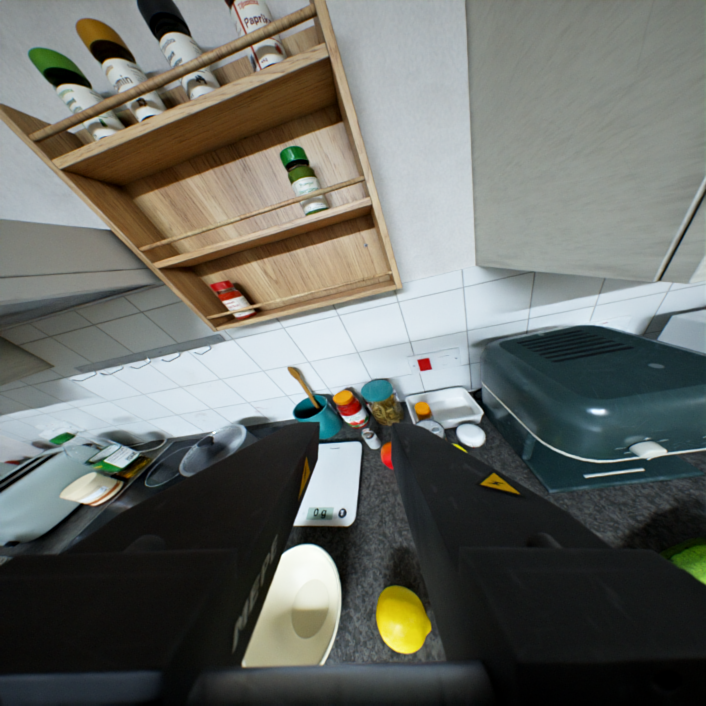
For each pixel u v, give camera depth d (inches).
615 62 5.74
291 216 14.76
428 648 10.57
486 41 9.28
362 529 15.84
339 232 15.41
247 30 8.75
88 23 8.60
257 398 27.32
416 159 13.06
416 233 15.64
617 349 12.82
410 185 13.86
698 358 10.79
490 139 10.99
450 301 18.83
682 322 16.71
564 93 7.13
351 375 24.73
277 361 23.26
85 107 10.05
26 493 21.52
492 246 13.99
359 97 11.46
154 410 28.82
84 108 10.06
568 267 9.17
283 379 25.09
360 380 25.29
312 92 10.31
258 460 2.69
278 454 2.85
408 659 10.42
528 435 14.51
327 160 12.93
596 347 13.45
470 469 2.61
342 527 16.28
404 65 10.79
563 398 10.83
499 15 8.34
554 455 16.60
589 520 13.34
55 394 26.56
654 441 10.00
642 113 5.58
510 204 11.18
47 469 23.30
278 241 15.76
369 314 19.61
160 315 19.54
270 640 11.46
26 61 10.64
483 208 13.53
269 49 9.04
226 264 16.79
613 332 14.45
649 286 18.06
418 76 11.02
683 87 4.84
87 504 24.69
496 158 11.03
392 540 14.82
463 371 24.43
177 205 14.32
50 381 25.05
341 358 23.04
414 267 17.21
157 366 23.62
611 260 7.47
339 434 25.13
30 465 24.20
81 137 12.23
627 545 12.04
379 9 9.78
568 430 10.84
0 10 9.73
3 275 8.68
